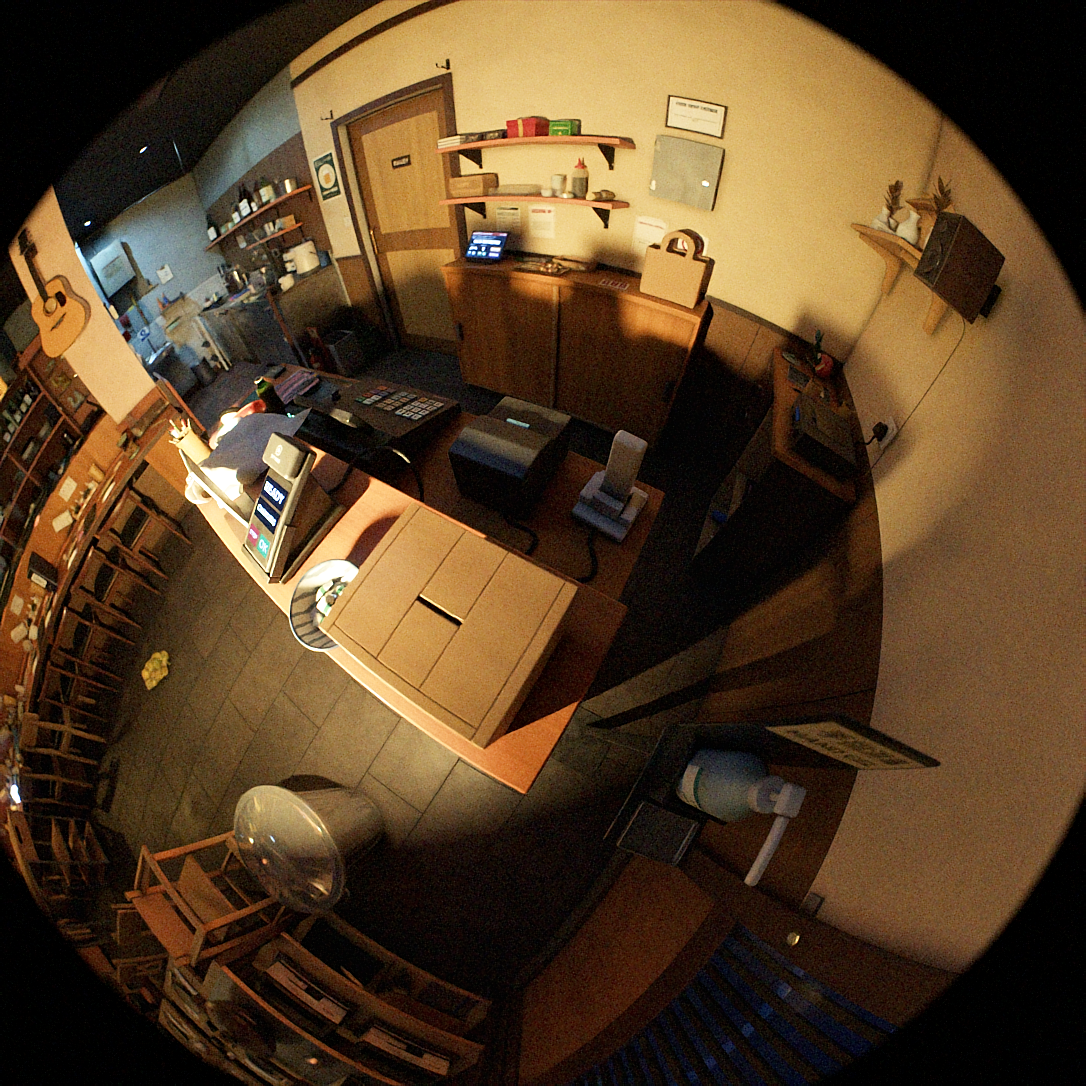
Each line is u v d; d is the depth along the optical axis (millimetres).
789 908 244
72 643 877
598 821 1072
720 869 475
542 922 850
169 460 1504
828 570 796
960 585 276
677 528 1666
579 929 733
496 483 542
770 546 1105
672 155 610
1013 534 156
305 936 599
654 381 1458
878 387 676
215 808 948
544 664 305
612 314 1269
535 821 1081
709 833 668
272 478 346
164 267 1362
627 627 1443
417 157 987
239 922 608
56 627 759
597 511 593
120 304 1118
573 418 1991
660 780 317
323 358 2247
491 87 510
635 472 496
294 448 314
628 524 565
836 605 692
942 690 248
